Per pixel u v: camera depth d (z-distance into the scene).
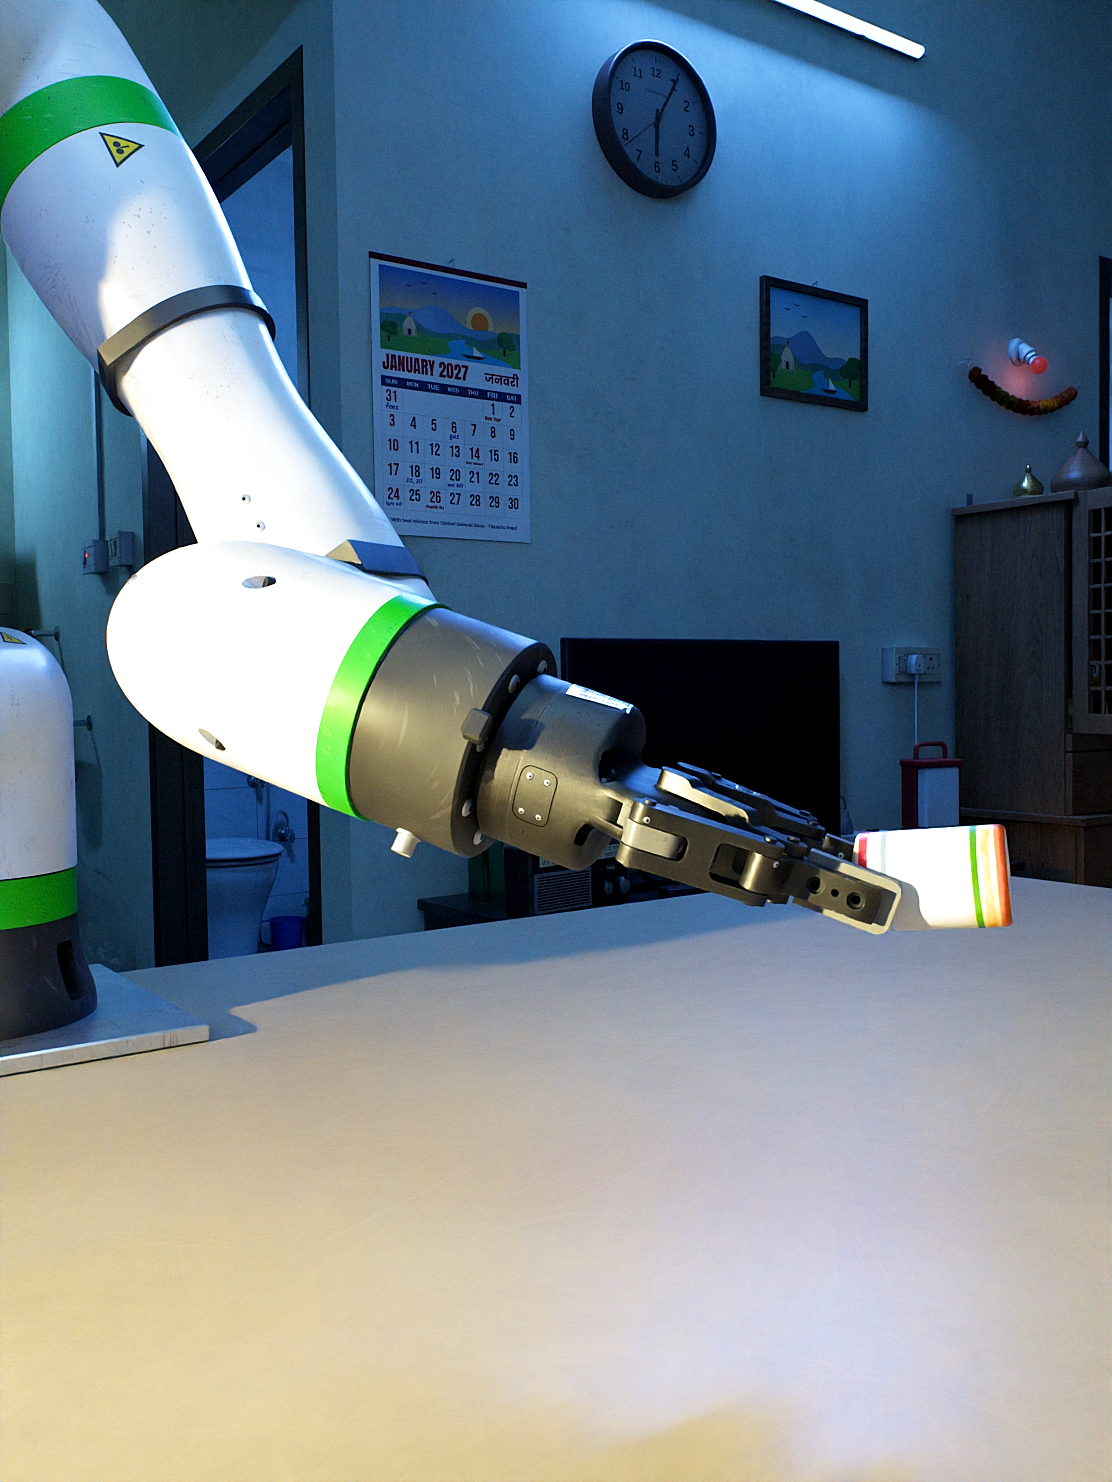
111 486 3.397
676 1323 0.448
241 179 2.898
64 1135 0.650
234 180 2.903
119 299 0.724
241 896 4.056
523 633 2.561
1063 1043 0.788
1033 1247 0.504
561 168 2.589
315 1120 0.667
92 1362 0.428
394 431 2.380
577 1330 0.444
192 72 2.842
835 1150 0.612
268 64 2.523
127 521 3.302
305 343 2.426
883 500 3.160
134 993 0.907
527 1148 0.621
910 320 3.203
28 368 4.017
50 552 3.888
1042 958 1.031
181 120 2.905
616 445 2.684
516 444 2.534
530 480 2.562
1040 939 1.107
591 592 2.655
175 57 2.921
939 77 3.246
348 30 2.316
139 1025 0.818
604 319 2.659
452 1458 0.371
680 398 2.781
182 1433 0.386
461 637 0.552
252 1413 0.396
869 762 3.152
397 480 2.385
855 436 3.098
